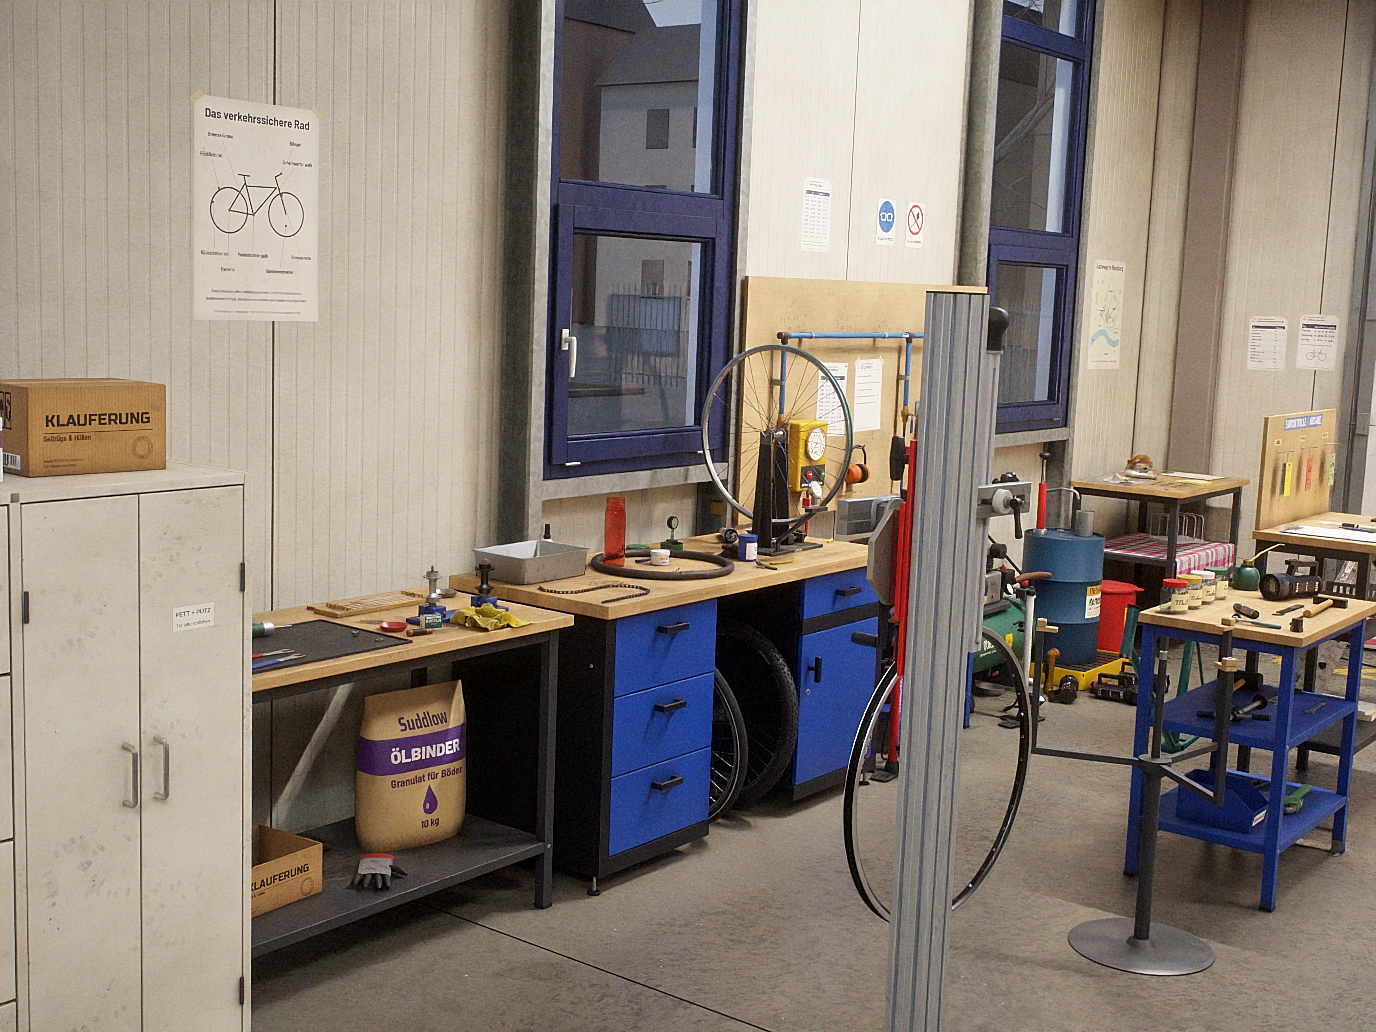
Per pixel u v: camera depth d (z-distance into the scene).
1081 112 8.345
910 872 2.955
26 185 4.030
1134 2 8.966
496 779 5.085
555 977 4.304
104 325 4.242
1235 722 5.123
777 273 6.589
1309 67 8.846
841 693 5.831
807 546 5.885
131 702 3.321
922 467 2.875
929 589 2.882
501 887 4.924
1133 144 9.164
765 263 6.517
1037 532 7.933
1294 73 8.896
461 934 4.561
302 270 4.718
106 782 3.295
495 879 4.987
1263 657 8.565
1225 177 9.070
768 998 4.226
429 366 5.154
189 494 3.374
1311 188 8.892
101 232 4.204
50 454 3.303
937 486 2.855
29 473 3.276
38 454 3.284
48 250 4.095
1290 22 8.887
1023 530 8.614
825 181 6.784
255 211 4.569
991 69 7.510
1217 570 5.354
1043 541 7.813
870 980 4.361
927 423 2.873
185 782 3.447
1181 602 5.087
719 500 6.346
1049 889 5.083
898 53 7.124
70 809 3.238
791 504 6.552
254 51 4.509
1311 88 8.849
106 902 3.327
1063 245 8.348
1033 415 8.257
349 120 4.797
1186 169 9.298
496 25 5.217
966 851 5.401
